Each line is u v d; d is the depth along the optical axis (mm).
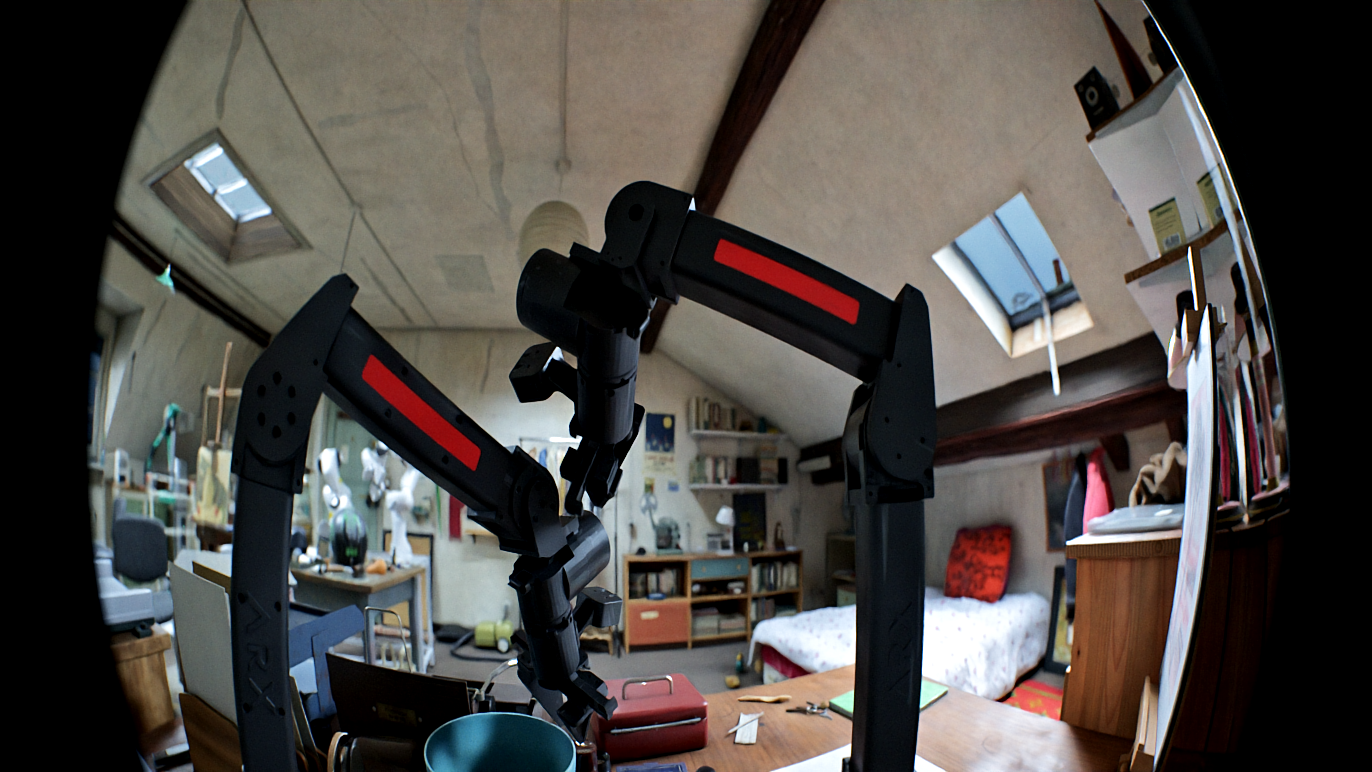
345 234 2073
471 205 2167
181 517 1591
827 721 708
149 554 702
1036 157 1017
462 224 2321
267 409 158
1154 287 392
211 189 1293
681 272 323
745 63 1424
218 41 451
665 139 1871
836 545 4710
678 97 1626
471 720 429
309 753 295
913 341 276
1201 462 170
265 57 720
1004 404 2070
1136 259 908
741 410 4585
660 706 647
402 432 264
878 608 275
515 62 1345
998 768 418
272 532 165
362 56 1033
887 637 271
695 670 3250
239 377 2778
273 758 131
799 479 4692
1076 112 769
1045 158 991
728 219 2321
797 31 1145
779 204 2035
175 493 1537
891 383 275
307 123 1170
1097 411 1479
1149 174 421
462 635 3310
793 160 1758
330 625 528
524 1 1097
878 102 1295
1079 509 1594
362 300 2966
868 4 1002
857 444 301
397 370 261
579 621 453
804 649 2329
